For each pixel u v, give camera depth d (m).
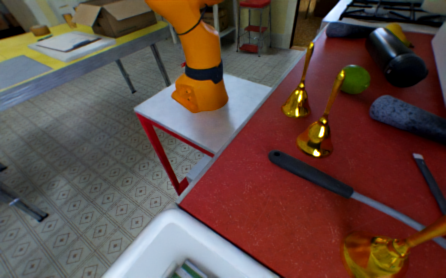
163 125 0.614
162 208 1.212
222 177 0.286
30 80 0.868
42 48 1.100
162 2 0.402
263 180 0.279
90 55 1.047
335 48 0.596
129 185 1.342
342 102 0.401
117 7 1.139
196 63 0.545
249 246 0.220
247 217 0.243
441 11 0.673
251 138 0.340
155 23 1.413
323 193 0.261
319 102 0.405
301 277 0.197
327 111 0.270
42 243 1.098
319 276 0.197
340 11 0.870
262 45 2.764
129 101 2.084
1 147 1.671
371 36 0.525
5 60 1.052
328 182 0.253
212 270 0.210
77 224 1.166
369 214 0.239
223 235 0.230
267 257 0.211
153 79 2.408
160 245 0.230
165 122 0.615
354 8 0.929
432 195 0.252
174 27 0.483
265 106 0.404
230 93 0.716
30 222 1.188
